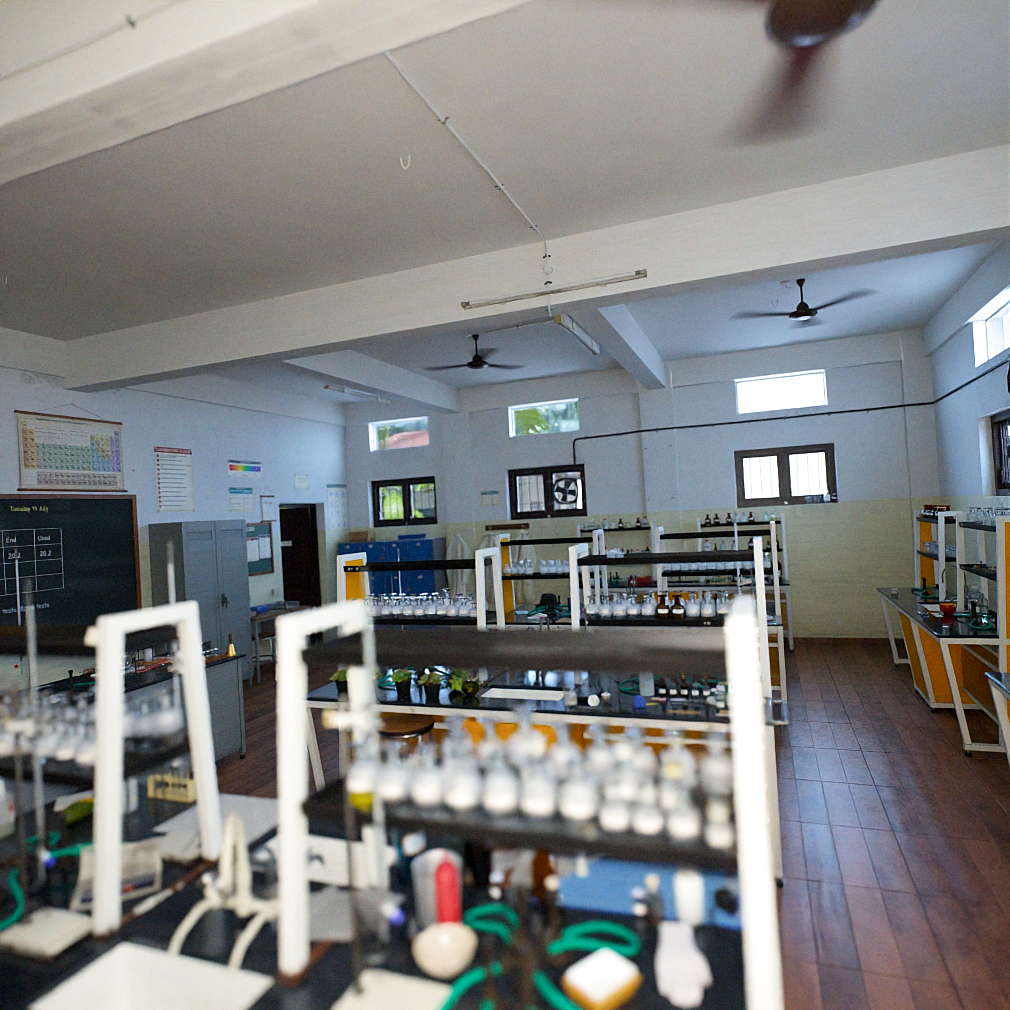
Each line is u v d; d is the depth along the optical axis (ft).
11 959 5.170
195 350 18.420
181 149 10.463
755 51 8.952
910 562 25.191
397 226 13.660
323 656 4.855
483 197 12.626
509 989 4.530
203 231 13.373
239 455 27.009
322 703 12.457
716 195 13.104
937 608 18.967
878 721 17.117
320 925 5.343
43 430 19.616
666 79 9.433
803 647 25.973
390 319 16.224
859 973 8.184
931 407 24.738
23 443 19.053
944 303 21.728
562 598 30.052
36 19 7.065
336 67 6.670
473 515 31.474
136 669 15.904
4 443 18.611
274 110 9.619
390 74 8.987
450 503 31.778
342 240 14.182
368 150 10.798
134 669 15.854
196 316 18.398
